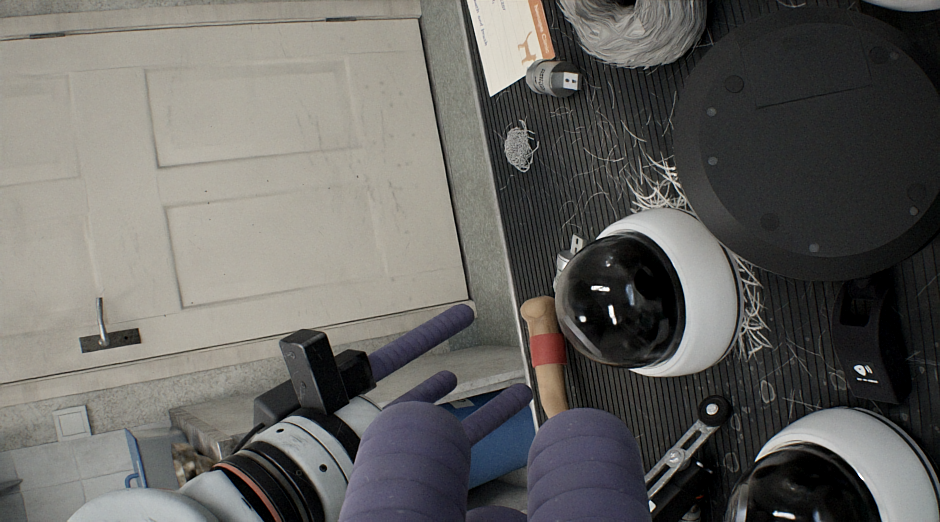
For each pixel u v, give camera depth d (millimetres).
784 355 513
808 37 383
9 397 1884
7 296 1920
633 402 653
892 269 437
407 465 114
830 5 441
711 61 398
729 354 555
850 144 377
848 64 378
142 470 1779
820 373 491
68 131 2024
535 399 777
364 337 2328
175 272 2124
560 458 118
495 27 733
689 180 399
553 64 633
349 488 115
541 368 695
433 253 2464
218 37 2213
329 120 2350
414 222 2443
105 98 2063
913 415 436
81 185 2022
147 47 2121
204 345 2138
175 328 2107
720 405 557
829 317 480
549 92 640
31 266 1953
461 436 126
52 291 1973
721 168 390
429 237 2462
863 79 377
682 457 559
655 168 590
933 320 418
